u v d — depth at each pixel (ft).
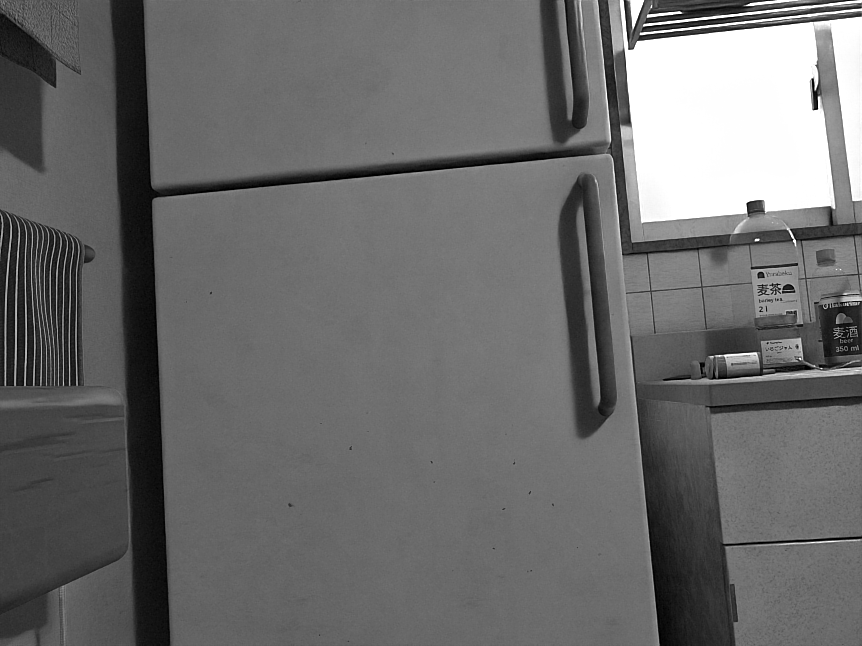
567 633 2.861
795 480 3.214
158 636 3.543
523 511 2.911
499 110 3.044
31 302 2.217
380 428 2.987
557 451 2.918
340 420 3.004
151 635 3.476
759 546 3.206
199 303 3.094
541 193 3.002
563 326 2.953
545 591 2.880
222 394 3.055
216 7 3.190
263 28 3.163
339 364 3.022
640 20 4.707
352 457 2.988
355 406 3.003
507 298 2.982
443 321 2.997
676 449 3.958
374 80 3.102
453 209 3.029
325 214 3.076
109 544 0.337
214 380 3.063
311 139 3.106
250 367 3.054
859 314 4.114
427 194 3.044
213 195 3.127
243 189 3.125
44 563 0.289
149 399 3.644
